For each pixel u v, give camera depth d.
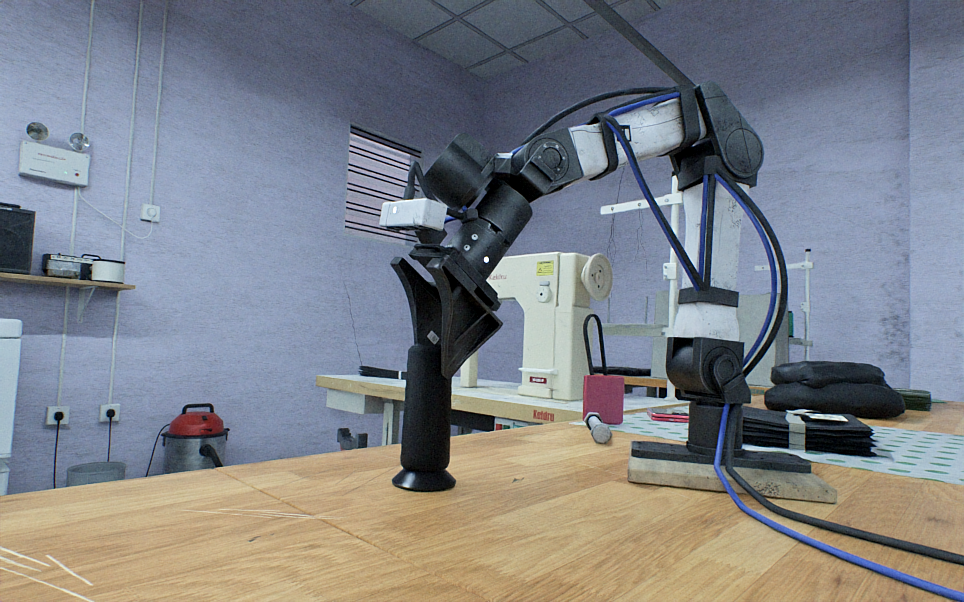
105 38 2.929
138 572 0.335
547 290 1.532
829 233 3.122
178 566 0.346
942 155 2.728
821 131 3.188
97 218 2.895
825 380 1.394
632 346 3.902
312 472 0.598
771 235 0.611
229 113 3.401
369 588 0.327
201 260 3.272
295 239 3.714
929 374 2.699
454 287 0.538
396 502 0.502
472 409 1.491
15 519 0.415
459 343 0.561
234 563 0.354
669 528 0.461
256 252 3.517
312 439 3.792
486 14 4.099
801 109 3.269
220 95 3.363
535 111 4.673
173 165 3.166
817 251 3.157
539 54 4.630
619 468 0.684
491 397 1.503
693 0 3.780
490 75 5.029
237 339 3.423
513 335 4.659
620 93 0.652
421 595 0.321
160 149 3.117
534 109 4.682
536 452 0.763
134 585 0.318
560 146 0.594
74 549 0.365
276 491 0.520
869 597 0.344
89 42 2.862
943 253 2.697
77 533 0.393
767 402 1.469
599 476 0.637
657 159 3.876
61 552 0.359
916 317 2.750
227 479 0.555
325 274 3.878
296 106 3.729
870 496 0.596
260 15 3.552
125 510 0.447
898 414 1.367
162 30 3.131
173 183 3.165
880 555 0.418
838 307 3.066
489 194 0.598
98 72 2.905
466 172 0.574
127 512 0.442
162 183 3.123
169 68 3.156
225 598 0.307
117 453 2.949
